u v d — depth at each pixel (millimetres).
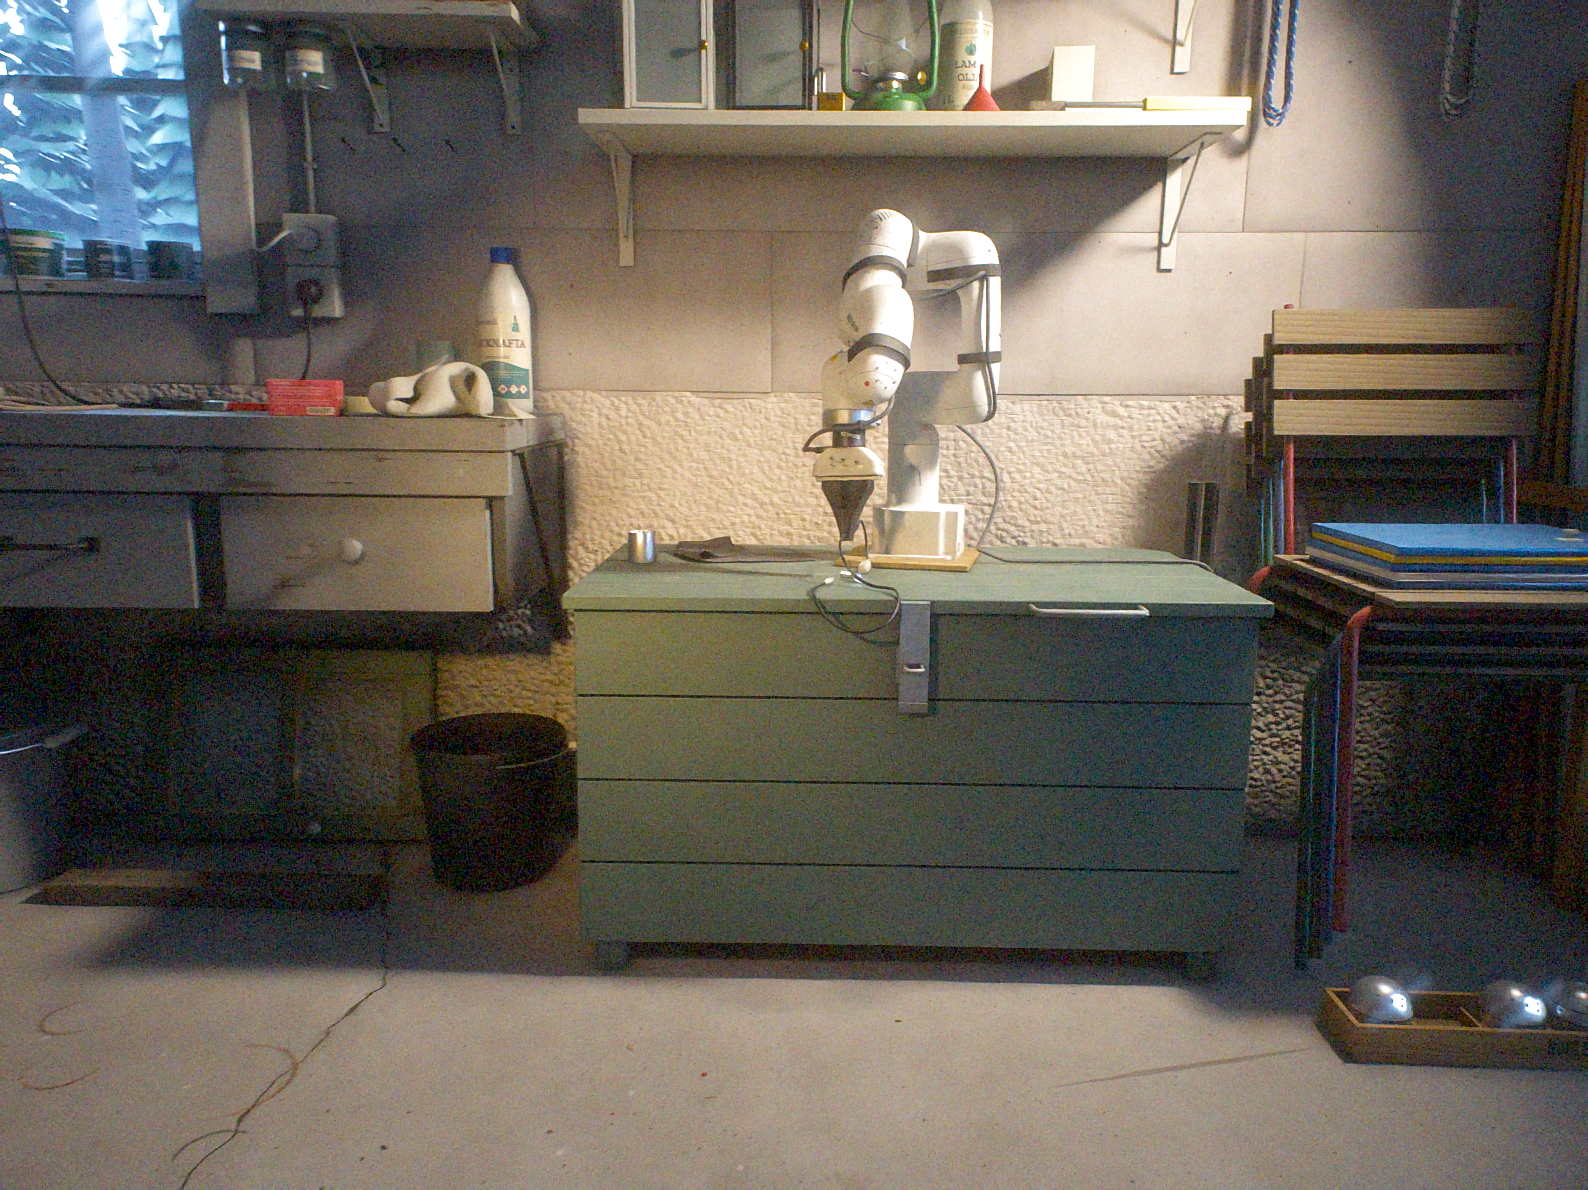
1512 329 1887
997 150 1954
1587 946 1809
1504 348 1925
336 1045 1502
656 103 1824
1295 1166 1291
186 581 1772
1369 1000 1502
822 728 1602
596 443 2116
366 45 1974
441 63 2008
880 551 1855
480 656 2192
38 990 1639
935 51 1867
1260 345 2066
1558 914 1915
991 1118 1361
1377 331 1888
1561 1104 1415
